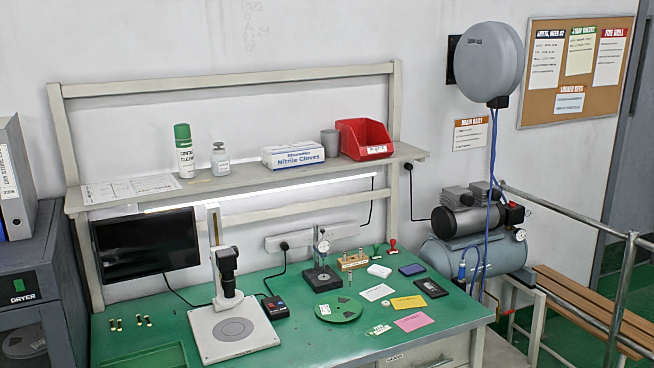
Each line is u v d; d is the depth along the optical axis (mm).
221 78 1803
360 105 2132
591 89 2661
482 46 1981
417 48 2164
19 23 1554
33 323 1286
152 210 1652
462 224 2171
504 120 2491
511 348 2602
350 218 2285
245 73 1833
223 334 1689
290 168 1836
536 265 2927
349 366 1582
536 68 2458
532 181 2703
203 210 1983
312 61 1984
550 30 2423
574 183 2848
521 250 2314
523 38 2386
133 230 1773
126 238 1771
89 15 1624
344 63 2044
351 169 1897
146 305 1909
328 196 2201
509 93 2020
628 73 2742
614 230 2028
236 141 1954
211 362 1569
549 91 2541
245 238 2096
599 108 2730
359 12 2004
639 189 3432
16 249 1328
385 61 2118
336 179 1906
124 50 1697
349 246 2330
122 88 1678
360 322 1770
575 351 2811
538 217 2809
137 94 1755
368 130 2075
